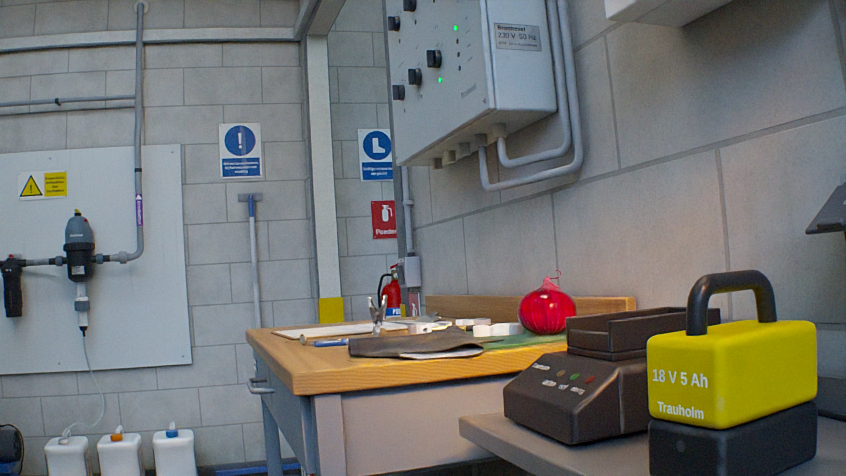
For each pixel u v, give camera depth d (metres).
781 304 0.655
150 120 3.305
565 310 0.925
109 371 3.183
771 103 0.649
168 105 3.335
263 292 3.428
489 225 1.368
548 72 1.076
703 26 0.738
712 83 0.735
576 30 1.008
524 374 0.714
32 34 3.136
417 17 1.340
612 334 0.621
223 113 3.415
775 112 0.645
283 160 3.493
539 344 0.880
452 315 1.537
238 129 3.429
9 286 2.937
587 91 0.994
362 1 3.660
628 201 0.915
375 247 3.609
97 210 3.191
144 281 3.242
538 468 0.573
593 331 0.657
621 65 0.905
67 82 3.186
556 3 1.036
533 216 1.187
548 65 1.077
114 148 3.229
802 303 0.626
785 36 0.617
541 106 1.068
